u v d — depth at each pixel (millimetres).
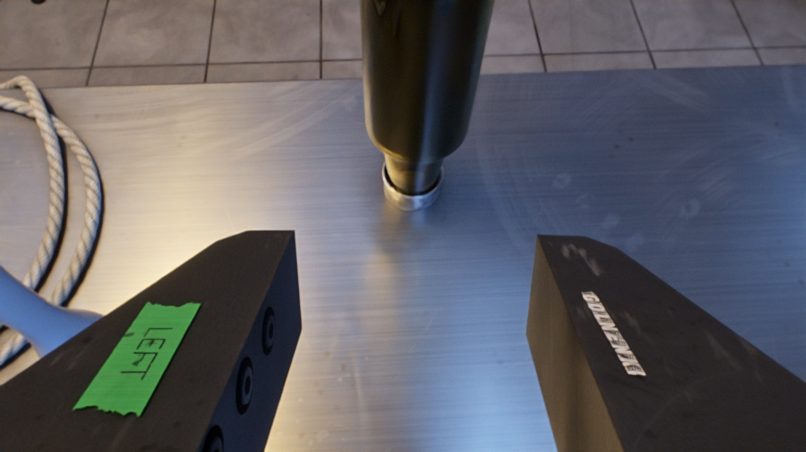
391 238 317
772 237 323
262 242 119
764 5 1724
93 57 1567
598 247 118
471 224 323
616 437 73
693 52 1626
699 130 358
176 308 97
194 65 1560
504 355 288
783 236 324
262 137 347
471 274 308
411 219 323
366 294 301
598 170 342
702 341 90
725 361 86
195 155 340
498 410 275
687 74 380
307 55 1586
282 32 1625
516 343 291
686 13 1700
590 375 84
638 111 364
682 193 336
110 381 81
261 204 325
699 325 94
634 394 79
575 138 353
